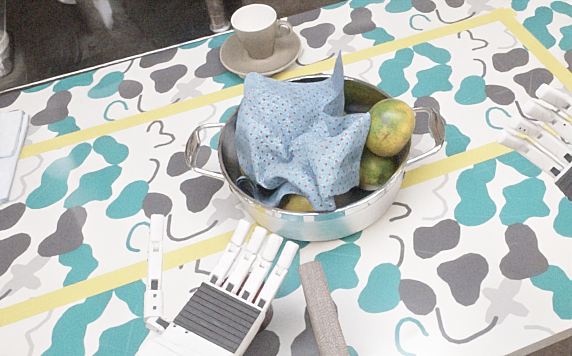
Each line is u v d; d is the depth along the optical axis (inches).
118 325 29.34
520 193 32.93
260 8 40.46
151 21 55.68
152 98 40.08
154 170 35.84
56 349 28.73
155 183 35.17
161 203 34.15
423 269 30.24
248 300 25.11
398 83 39.42
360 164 31.85
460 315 28.49
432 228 31.81
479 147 35.30
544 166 23.83
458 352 27.32
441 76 39.59
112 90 40.89
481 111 37.23
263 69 40.58
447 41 41.92
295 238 31.17
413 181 33.96
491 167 34.26
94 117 39.24
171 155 36.55
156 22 55.52
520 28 42.29
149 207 34.02
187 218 33.33
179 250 31.97
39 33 55.62
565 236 30.94
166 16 56.04
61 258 32.15
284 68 39.99
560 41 41.10
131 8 57.29
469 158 34.80
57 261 32.04
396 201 33.13
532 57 40.21
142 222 33.36
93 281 31.07
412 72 40.04
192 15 55.87
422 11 44.39
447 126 36.59
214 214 33.39
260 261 25.84
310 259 31.07
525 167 34.09
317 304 24.87
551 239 30.88
